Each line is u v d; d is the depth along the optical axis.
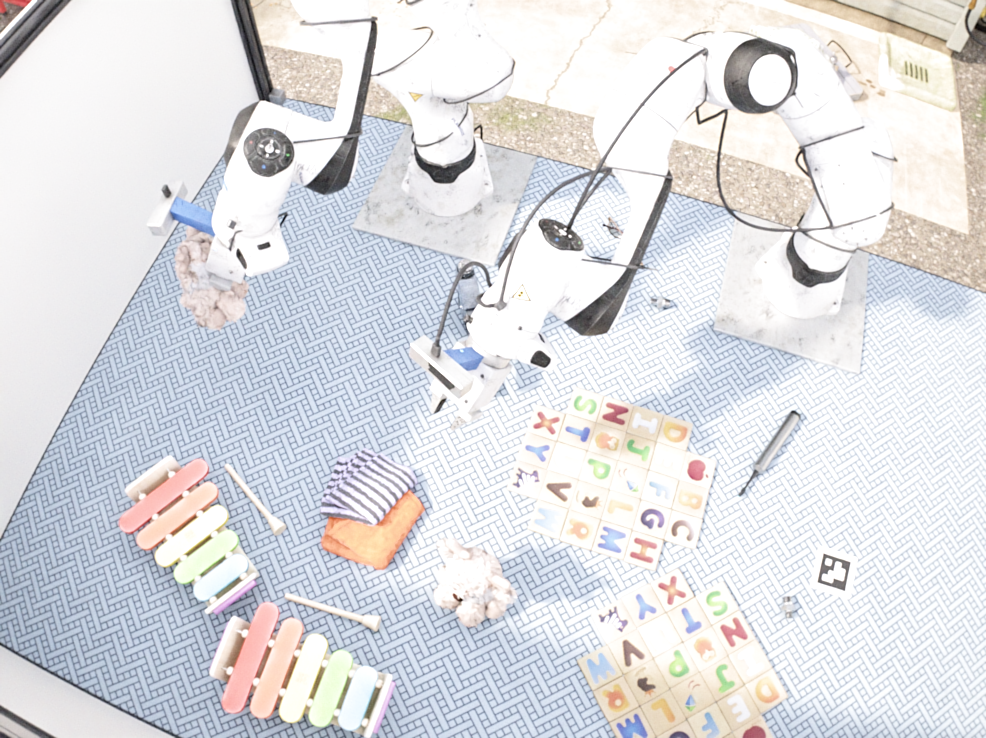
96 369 1.403
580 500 1.293
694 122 2.819
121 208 1.361
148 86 1.319
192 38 1.397
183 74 1.411
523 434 1.354
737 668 1.159
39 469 1.306
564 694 1.151
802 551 1.256
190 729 1.110
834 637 1.186
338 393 1.387
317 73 2.922
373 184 1.612
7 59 0.941
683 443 1.339
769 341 1.435
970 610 1.198
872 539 1.264
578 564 1.249
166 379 1.395
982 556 1.243
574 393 1.383
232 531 1.208
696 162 2.724
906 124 2.870
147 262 1.498
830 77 1.045
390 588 1.227
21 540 1.242
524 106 2.838
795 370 1.418
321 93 2.868
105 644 1.166
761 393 1.395
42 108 1.074
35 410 1.270
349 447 1.339
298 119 1.048
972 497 1.297
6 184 1.052
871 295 1.501
